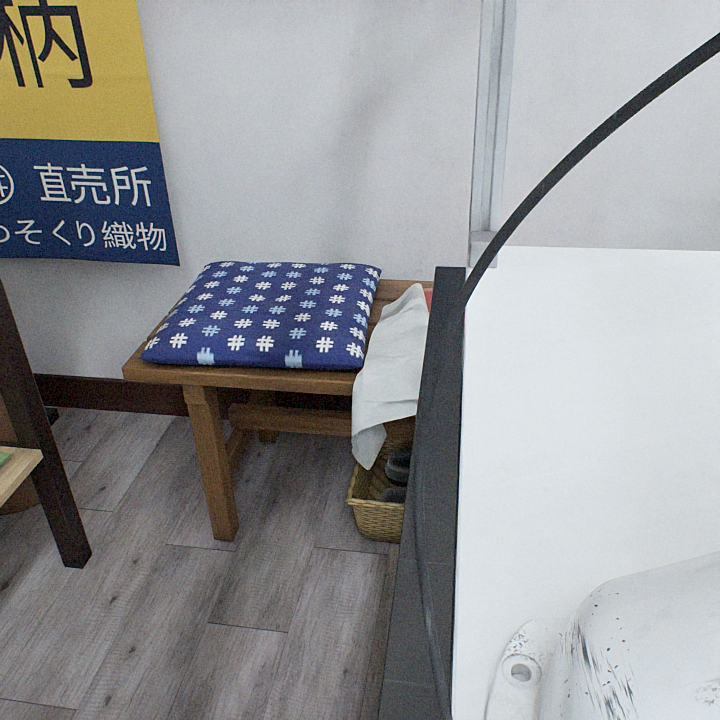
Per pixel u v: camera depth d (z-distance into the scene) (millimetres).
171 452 1656
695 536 370
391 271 1481
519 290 626
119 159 1341
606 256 684
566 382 498
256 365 1159
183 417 1775
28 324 1720
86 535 1433
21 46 1257
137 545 1405
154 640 1214
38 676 1162
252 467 1600
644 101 201
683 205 1310
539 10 1180
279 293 1299
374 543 1389
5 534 1443
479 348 542
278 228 1472
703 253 683
